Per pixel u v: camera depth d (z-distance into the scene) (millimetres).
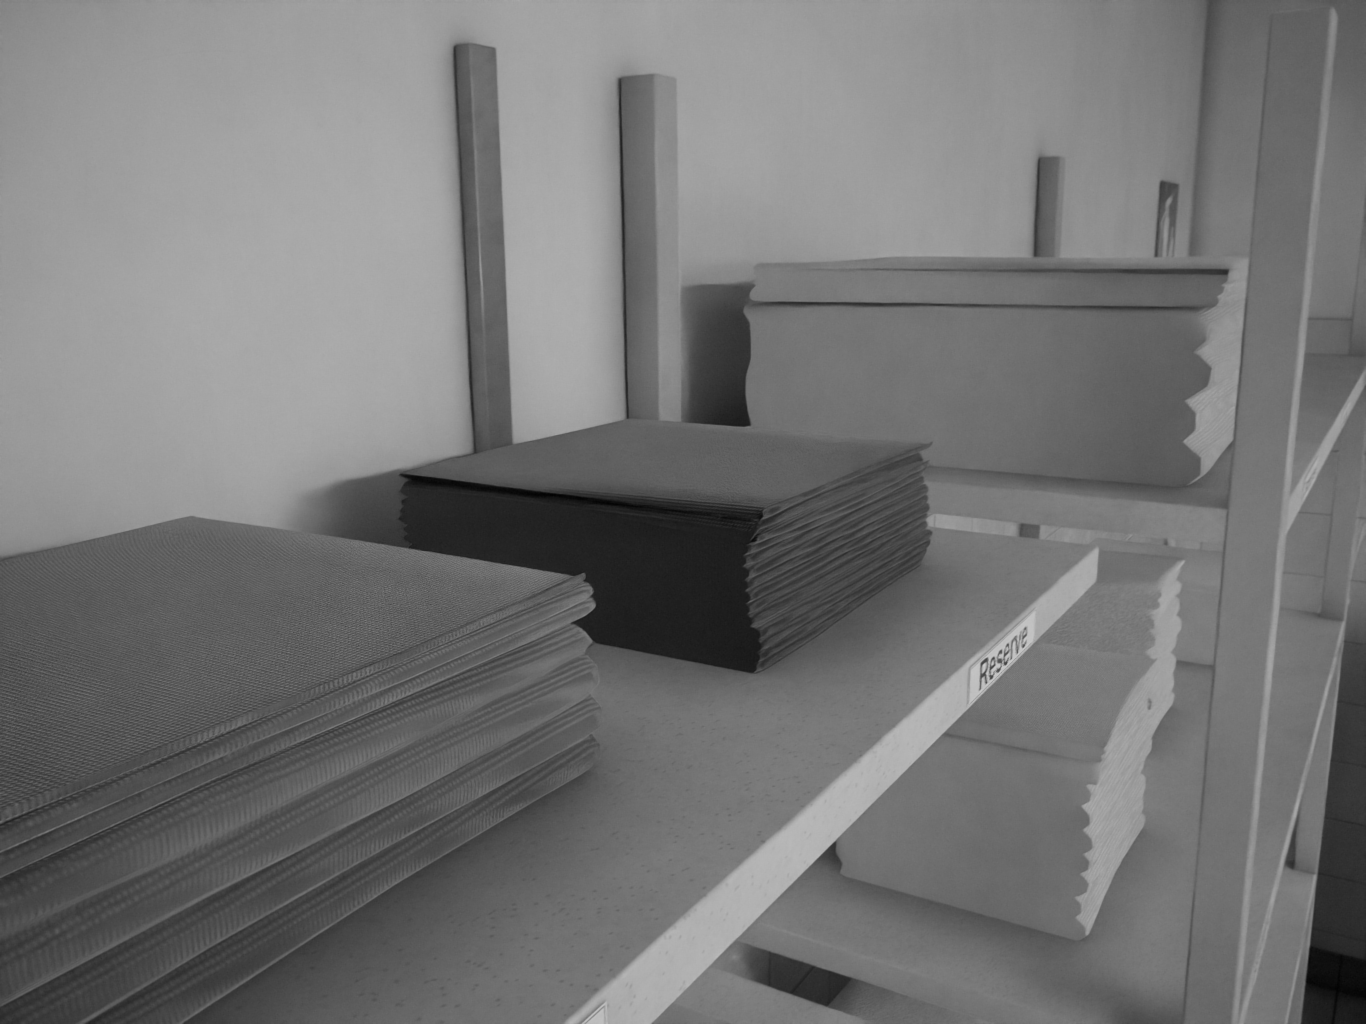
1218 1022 763
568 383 847
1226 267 734
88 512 549
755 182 1045
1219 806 736
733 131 1004
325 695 300
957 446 836
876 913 949
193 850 271
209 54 578
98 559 418
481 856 353
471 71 712
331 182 649
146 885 261
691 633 513
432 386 731
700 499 506
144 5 547
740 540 491
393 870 330
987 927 928
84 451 544
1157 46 2345
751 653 499
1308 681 1433
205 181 583
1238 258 833
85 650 329
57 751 262
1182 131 2648
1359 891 2947
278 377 632
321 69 635
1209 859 746
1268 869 1008
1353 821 2923
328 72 639
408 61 687
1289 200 655
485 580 389
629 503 517
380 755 315
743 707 464
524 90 775
